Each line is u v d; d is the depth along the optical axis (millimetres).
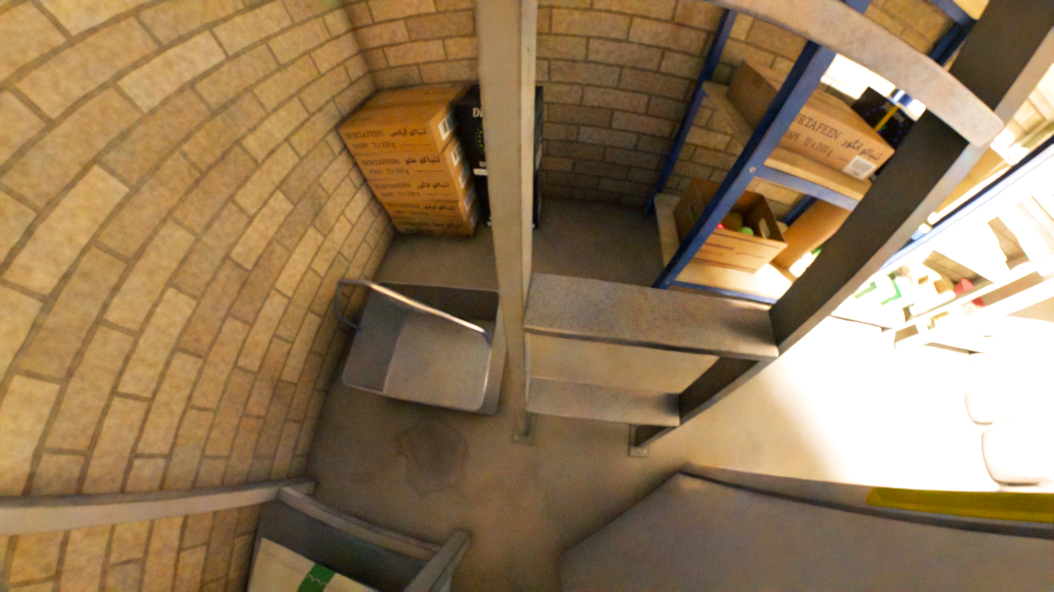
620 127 758
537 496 620
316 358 668
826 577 146
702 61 520
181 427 292
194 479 301
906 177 111
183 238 287
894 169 119
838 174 383
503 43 102
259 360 479
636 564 366
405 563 418
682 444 672
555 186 1032
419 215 890
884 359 760
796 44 398
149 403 239
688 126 686
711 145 737
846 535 166
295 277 569
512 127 136
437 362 772
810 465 615
